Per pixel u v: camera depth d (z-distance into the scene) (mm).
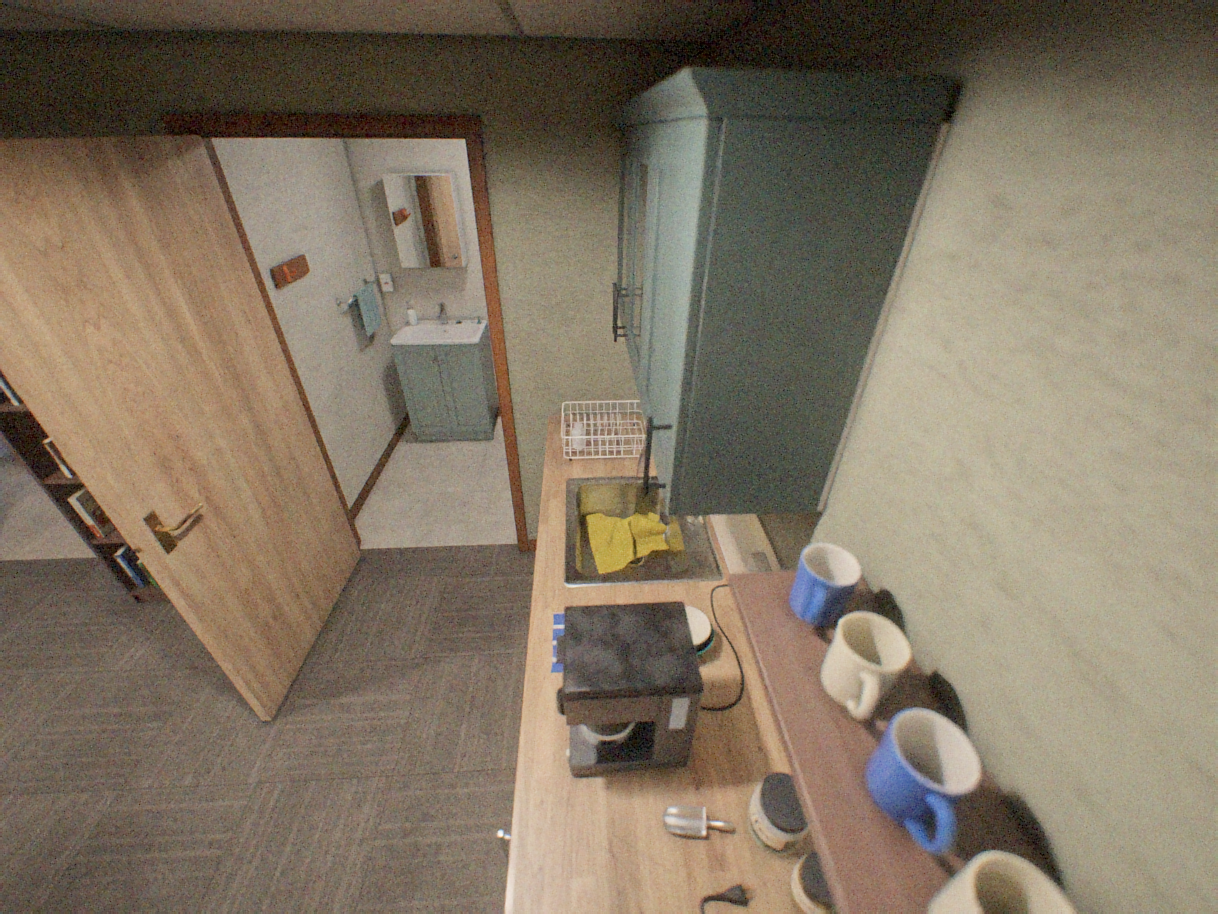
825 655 665
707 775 1014
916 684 631
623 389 2279
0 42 1460
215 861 1593
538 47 1565
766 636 689
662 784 999
